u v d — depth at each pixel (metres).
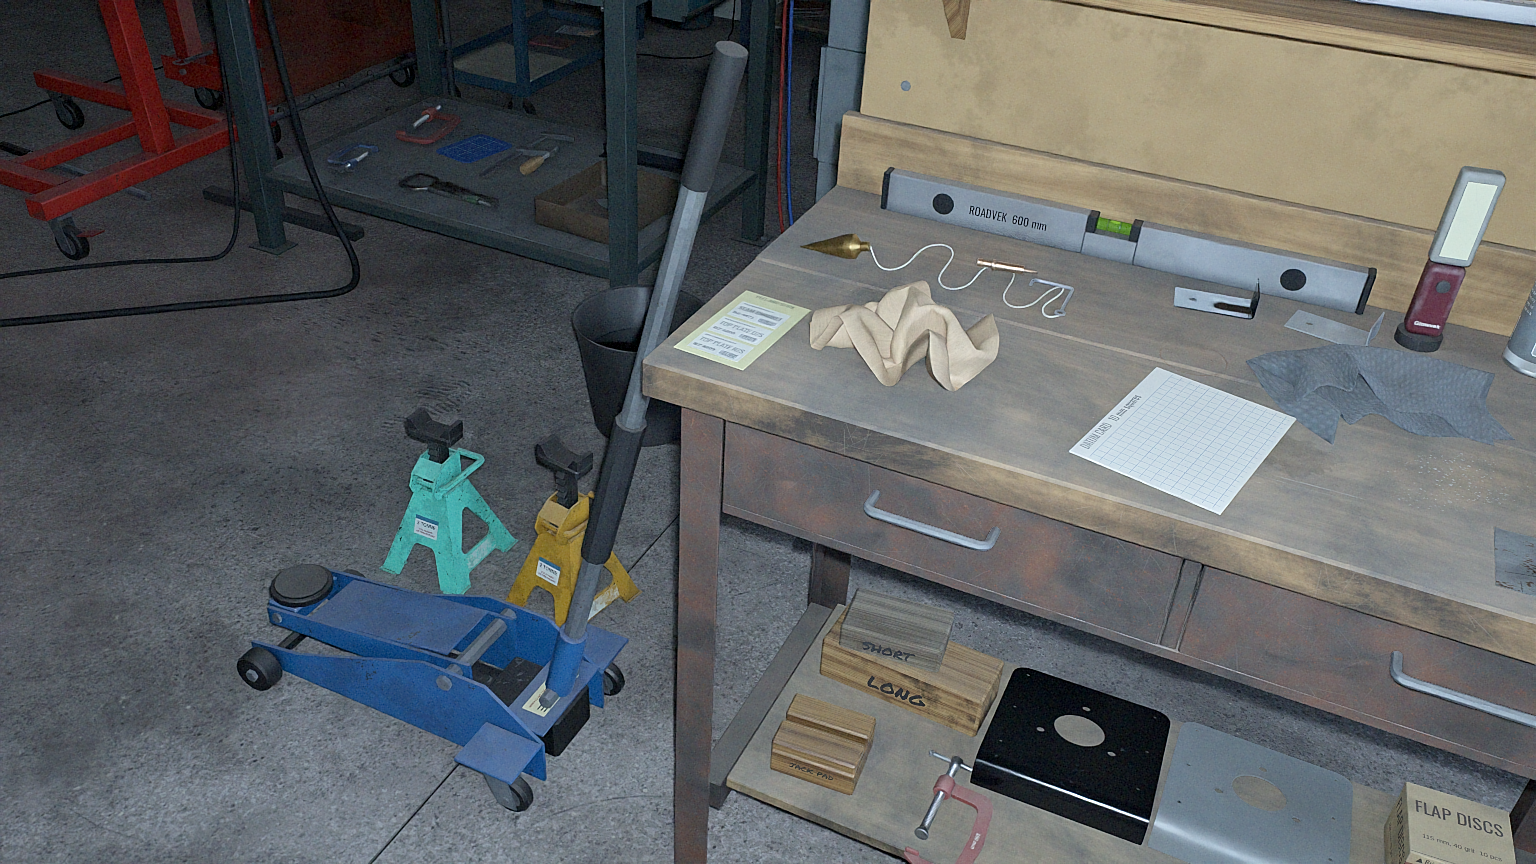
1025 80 1.556
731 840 1.890
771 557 2.440
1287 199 1.495
